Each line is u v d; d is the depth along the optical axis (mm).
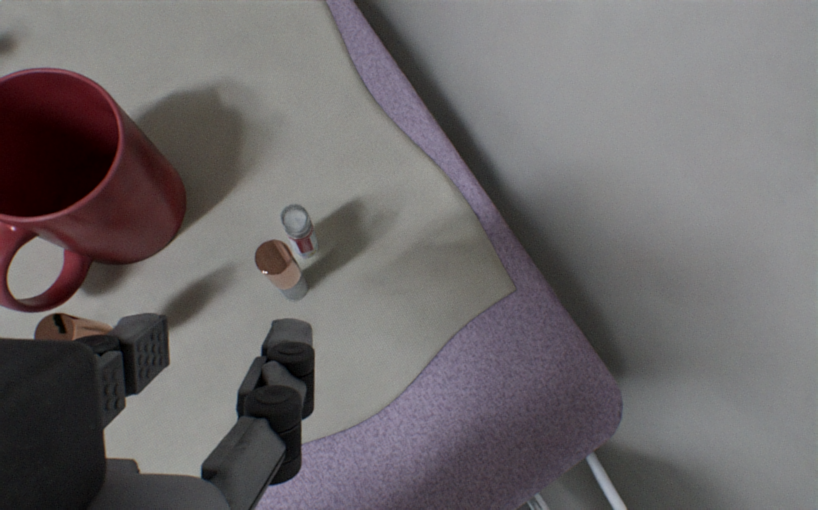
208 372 329
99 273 338
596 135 313
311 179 365
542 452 333
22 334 325
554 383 344
